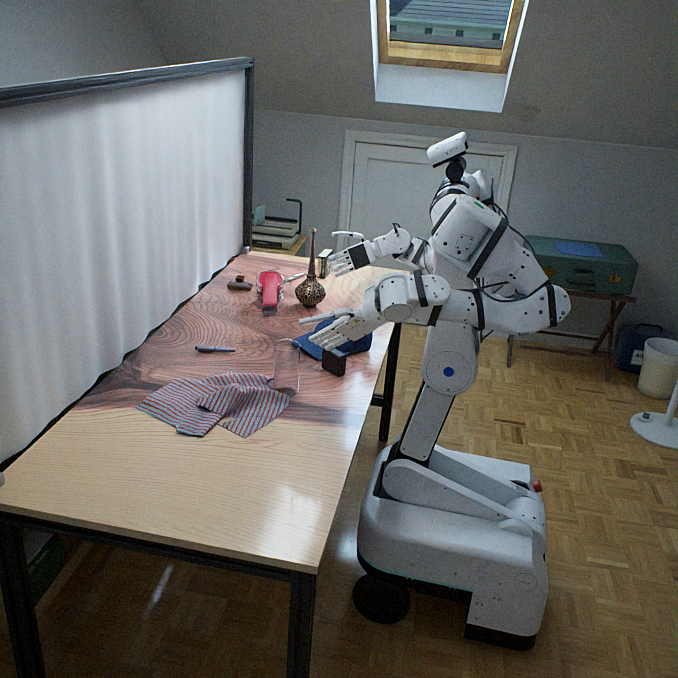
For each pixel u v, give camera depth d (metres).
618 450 3.207
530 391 3.670
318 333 1.734
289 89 3.739
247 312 2.328
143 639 2.073
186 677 1.966
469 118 3.723
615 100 3.382
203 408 1.728
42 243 1.513
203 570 2.343
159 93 1.954
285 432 1.680
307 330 2.230
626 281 3.608
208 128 2.355
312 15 3.159
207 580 2.304
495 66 3.501
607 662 2.116
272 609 2.211
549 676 2.055
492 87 3.581
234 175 2.706
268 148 4.057
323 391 1.876
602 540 2.626
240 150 2.714
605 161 3.769
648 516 2.778
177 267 2.285
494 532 2.046
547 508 2.779
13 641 1.570
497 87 3.577
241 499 1.439
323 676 2.001
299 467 1.555
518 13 3.131
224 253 2.697
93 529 1.370
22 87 1.311
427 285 1.599
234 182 2.719
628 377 3.904
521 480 2.250
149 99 1.905
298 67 3.543
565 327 4.202
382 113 3.812
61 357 1.659
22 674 1.615
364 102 3.741
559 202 3.901
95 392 1.788
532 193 3.906
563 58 3.160
